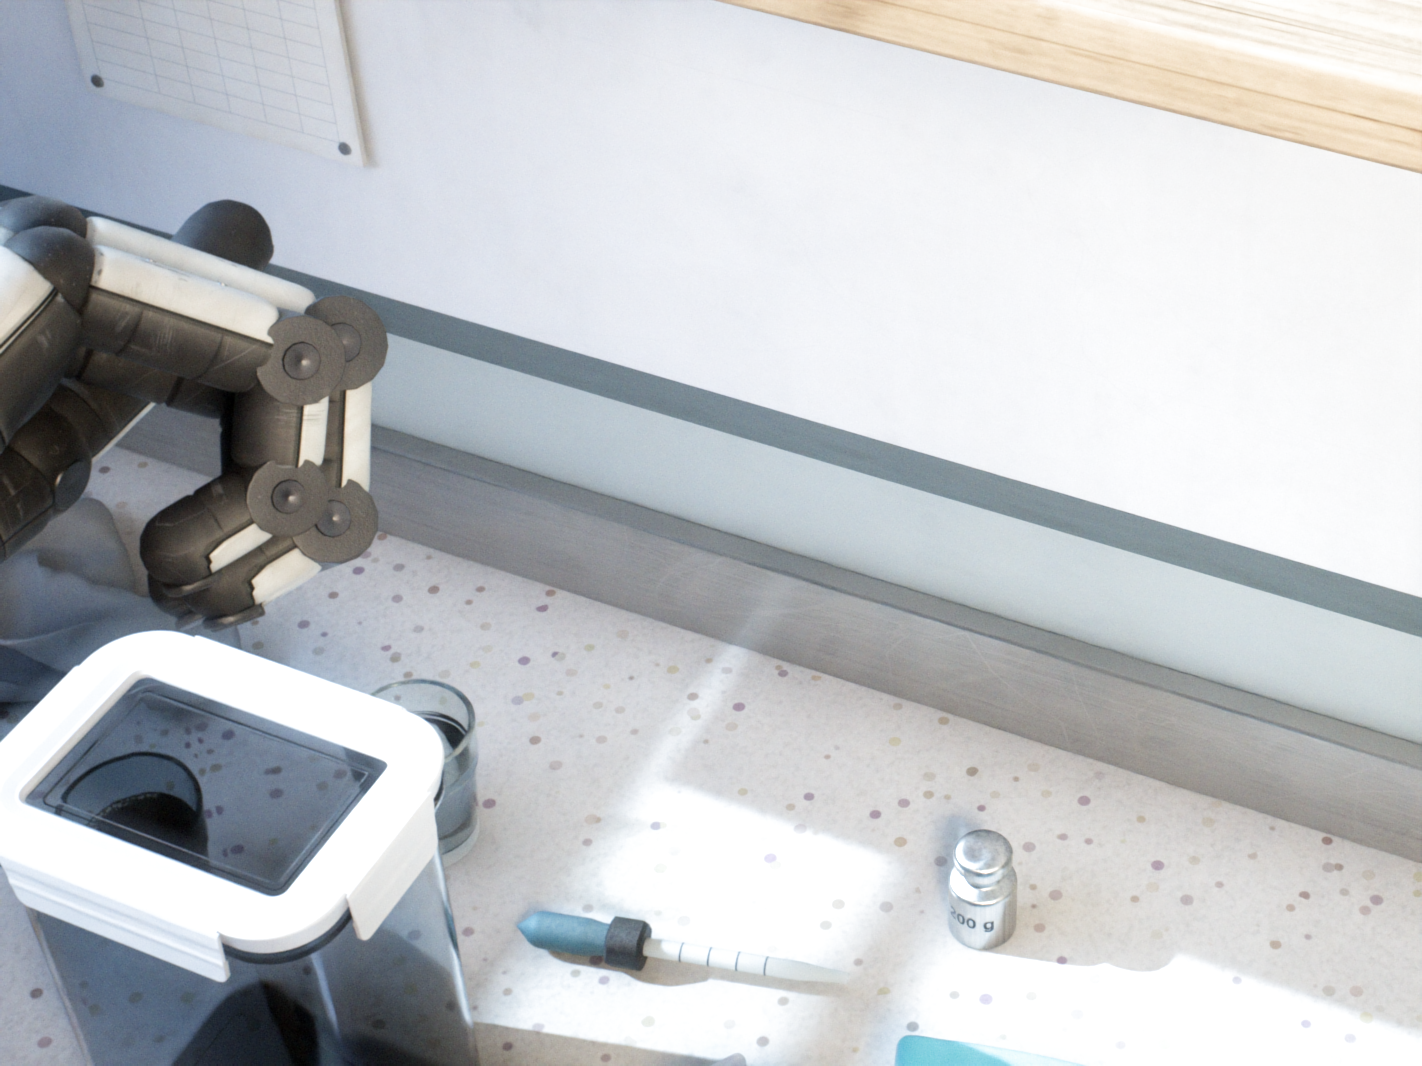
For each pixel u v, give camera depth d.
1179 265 0.984
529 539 1.209
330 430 0.559
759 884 1.092
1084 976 1.062
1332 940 1.082
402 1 1.052
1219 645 1.102
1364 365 0.980
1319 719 1.098
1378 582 1.046
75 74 1.155
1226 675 1.112
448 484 1.207
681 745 1.152
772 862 1.102
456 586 1.224
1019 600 1.132
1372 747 1.087
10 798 0.859
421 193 1.117
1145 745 1.135
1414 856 1.113
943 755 1.153
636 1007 1.041
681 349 1.116
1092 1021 1.045
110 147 1.177
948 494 1.108
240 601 0.548
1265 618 1.082
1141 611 1.107
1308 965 1.071
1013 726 1.160
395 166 1.113
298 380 0.535
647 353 1.125
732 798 1.129
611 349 1.132
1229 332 0.995
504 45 1.046
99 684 0.899
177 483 1.272
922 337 1.058
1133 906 1.091
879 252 1.038
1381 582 1.045
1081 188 0.979
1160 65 0.596
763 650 1.194
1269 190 0.947
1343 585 1.053
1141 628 1.114
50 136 1.188
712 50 1.006
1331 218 0.944
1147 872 1.106
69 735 0.882
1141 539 1.081
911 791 1.136
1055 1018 1.045
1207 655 1.108
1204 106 0.598
